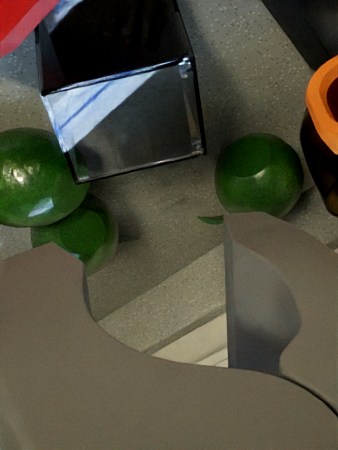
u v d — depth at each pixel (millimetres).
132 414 119
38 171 456
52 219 476
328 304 143
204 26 460
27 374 129
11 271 175
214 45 475
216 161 581
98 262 537
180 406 120
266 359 176
